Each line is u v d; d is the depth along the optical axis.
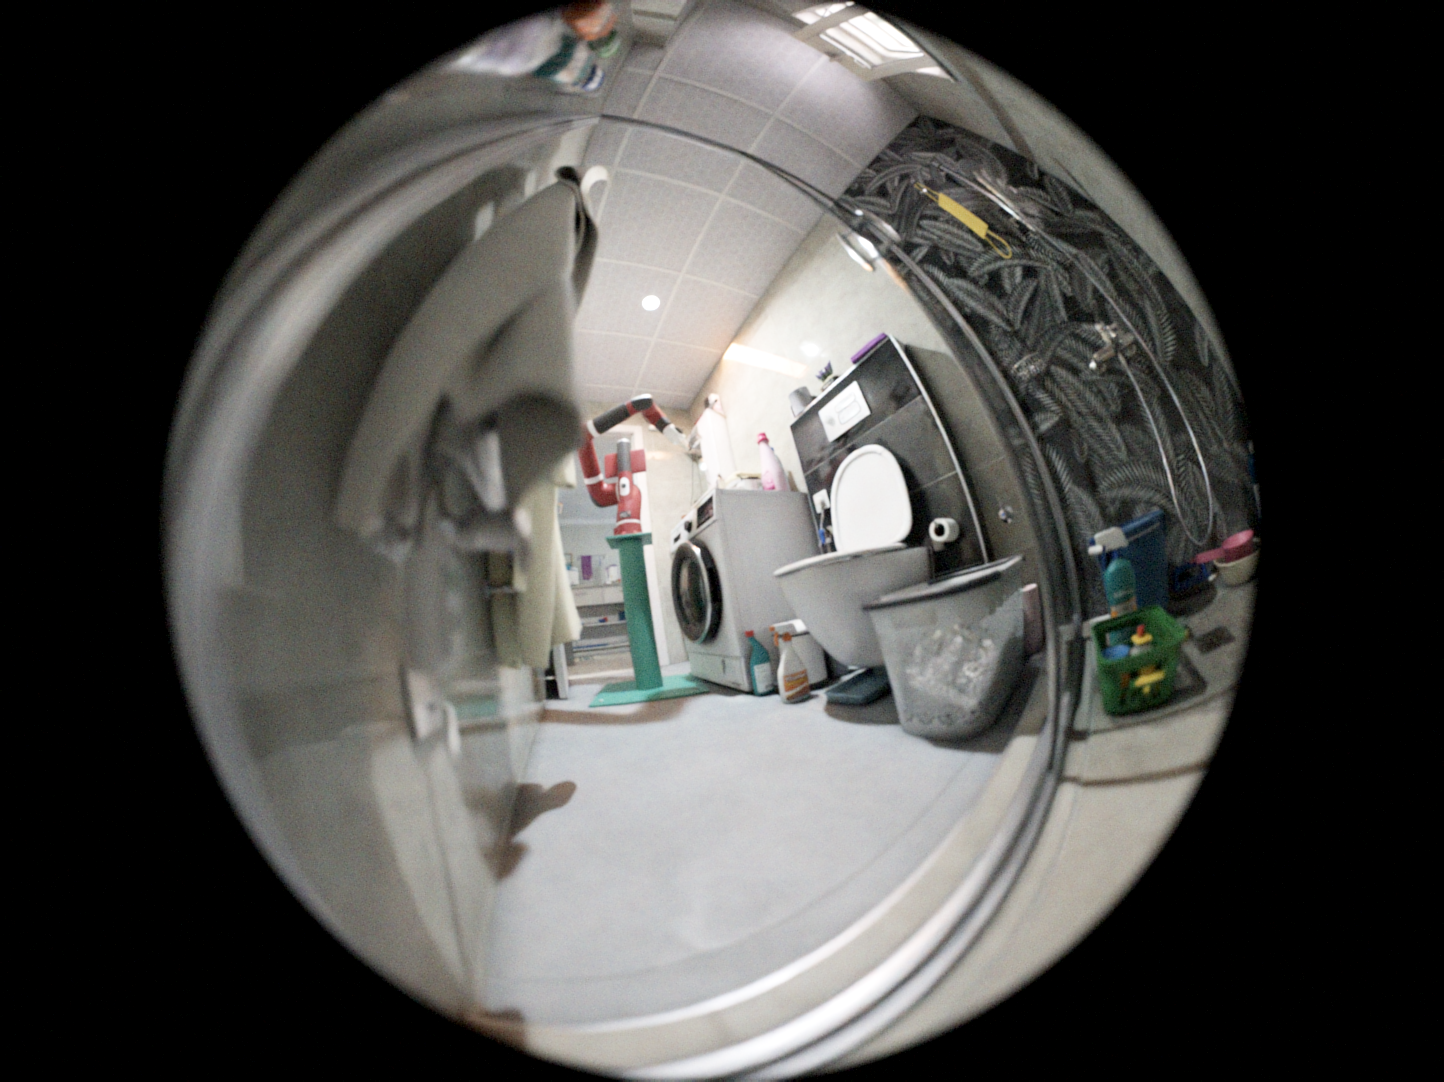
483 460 0.332
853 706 0.756
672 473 2.816
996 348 0.659
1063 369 0.455
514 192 0.272
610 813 0.397
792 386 1.686
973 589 0.387
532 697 0.935
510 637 0.569
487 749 0.365
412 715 0.179
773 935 0.126
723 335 2.194
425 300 0.149
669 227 1.238
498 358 0.178
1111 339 0.224
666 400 2.905
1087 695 0.216
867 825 0.272
